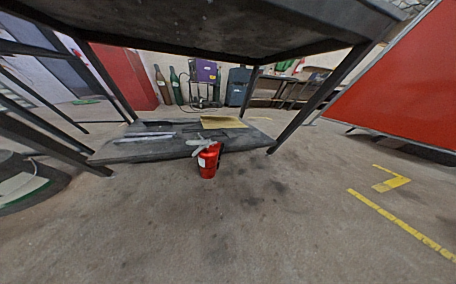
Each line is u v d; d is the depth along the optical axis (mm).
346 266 333
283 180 629
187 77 2059
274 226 416
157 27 417
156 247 340
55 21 409
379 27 277
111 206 437
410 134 892
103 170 506
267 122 1667
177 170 639
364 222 453
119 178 559
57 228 364
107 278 282
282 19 242
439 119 779
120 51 1151
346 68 361
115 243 341
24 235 343
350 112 1202
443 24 720
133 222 394
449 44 713
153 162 685
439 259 364
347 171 746
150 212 428
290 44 473
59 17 401
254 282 293
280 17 236
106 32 507
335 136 1338
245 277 300
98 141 853
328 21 241
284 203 503
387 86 957
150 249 335
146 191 506
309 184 616
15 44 384
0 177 332
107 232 364
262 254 343
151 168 638
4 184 340
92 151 564
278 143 709
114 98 2493
